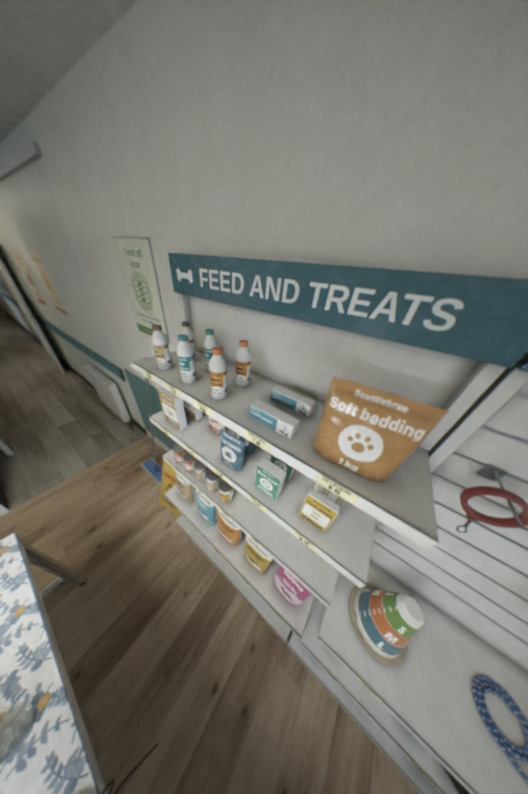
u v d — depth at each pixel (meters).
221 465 0.761
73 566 1.345
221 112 0.515
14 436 2.213
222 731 0.916
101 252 1.180
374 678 0.630
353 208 0.447
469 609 0.701
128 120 0.685
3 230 2.231
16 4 0.556
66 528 1.526
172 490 1.322
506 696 0.622
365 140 0.393
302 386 0.704
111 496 1.765
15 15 0.582
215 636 1.151
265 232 0.581
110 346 1.820
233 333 0.789
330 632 0.703
